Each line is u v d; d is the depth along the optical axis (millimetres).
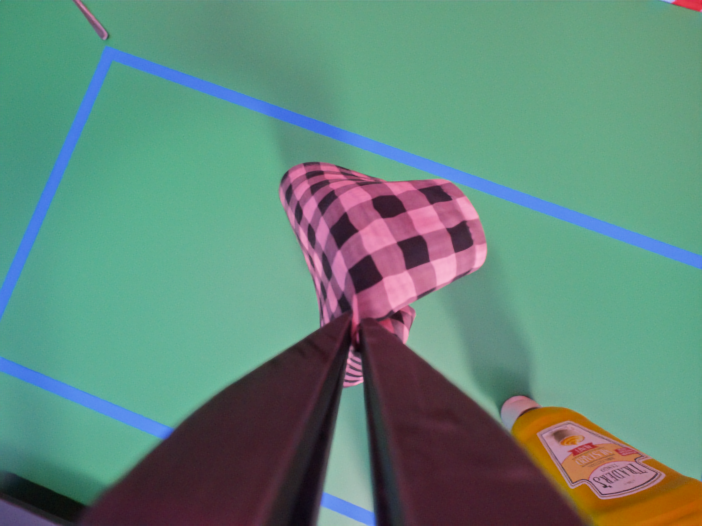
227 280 281
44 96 301
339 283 105
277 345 275
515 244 276
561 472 178
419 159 285
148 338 279
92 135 297
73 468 272
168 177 291
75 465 272
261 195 287
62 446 274
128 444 272
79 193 292
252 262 282
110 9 307
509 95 287
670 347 265
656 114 282
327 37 297
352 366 131
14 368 280
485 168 282
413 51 294
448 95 289
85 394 276
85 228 289
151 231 287
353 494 263
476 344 270
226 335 277
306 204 137
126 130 296
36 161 296
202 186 289
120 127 296
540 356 267
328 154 288
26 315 284
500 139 284
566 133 283
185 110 296
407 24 296
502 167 282
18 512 245
